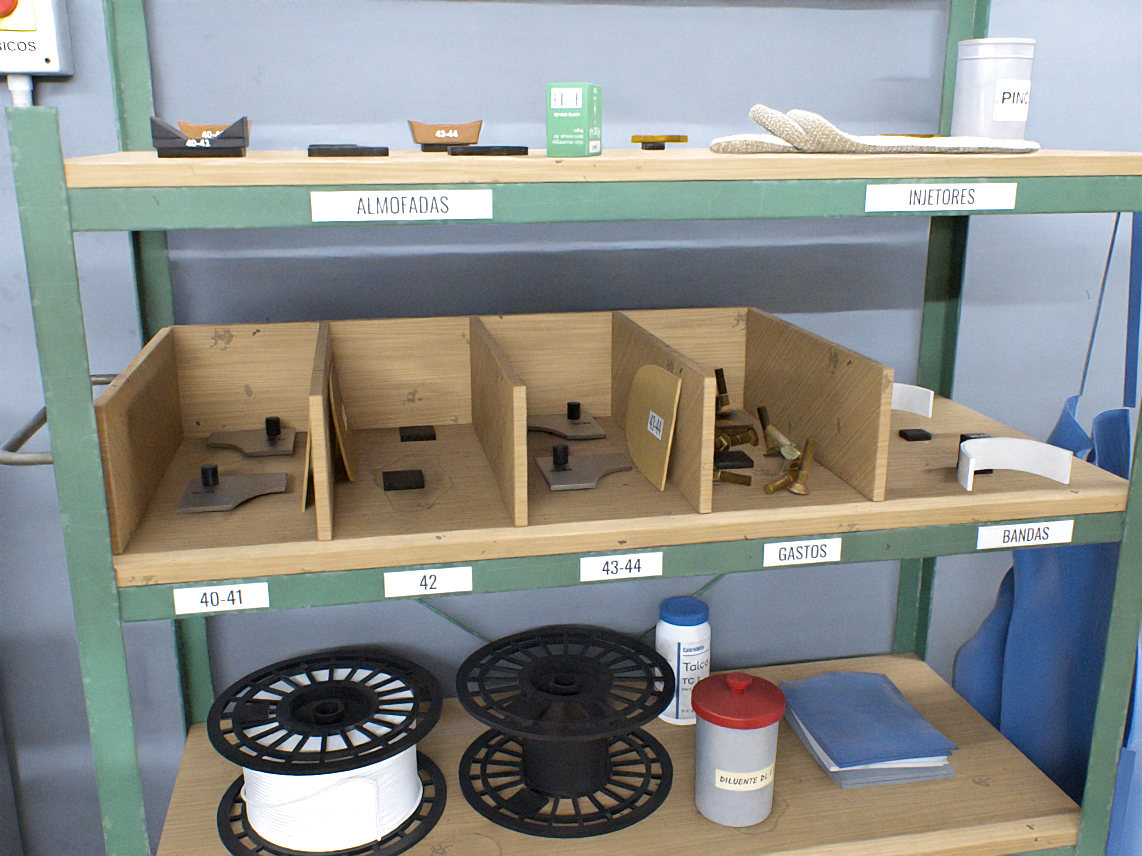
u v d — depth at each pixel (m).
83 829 1.424
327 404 1.006
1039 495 1.047
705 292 1.391
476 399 1.236
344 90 1.243
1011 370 1.507
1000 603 1.398
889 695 1.350
